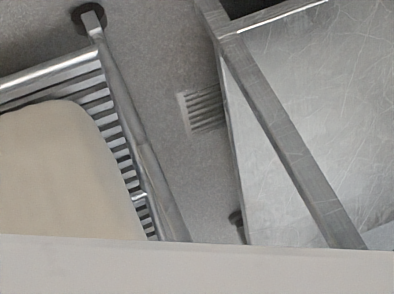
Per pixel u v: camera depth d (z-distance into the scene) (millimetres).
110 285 82
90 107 1434
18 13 1385
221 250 92
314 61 1475
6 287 80
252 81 1283
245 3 1550
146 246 92
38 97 1373
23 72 1336
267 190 1717
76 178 1236
